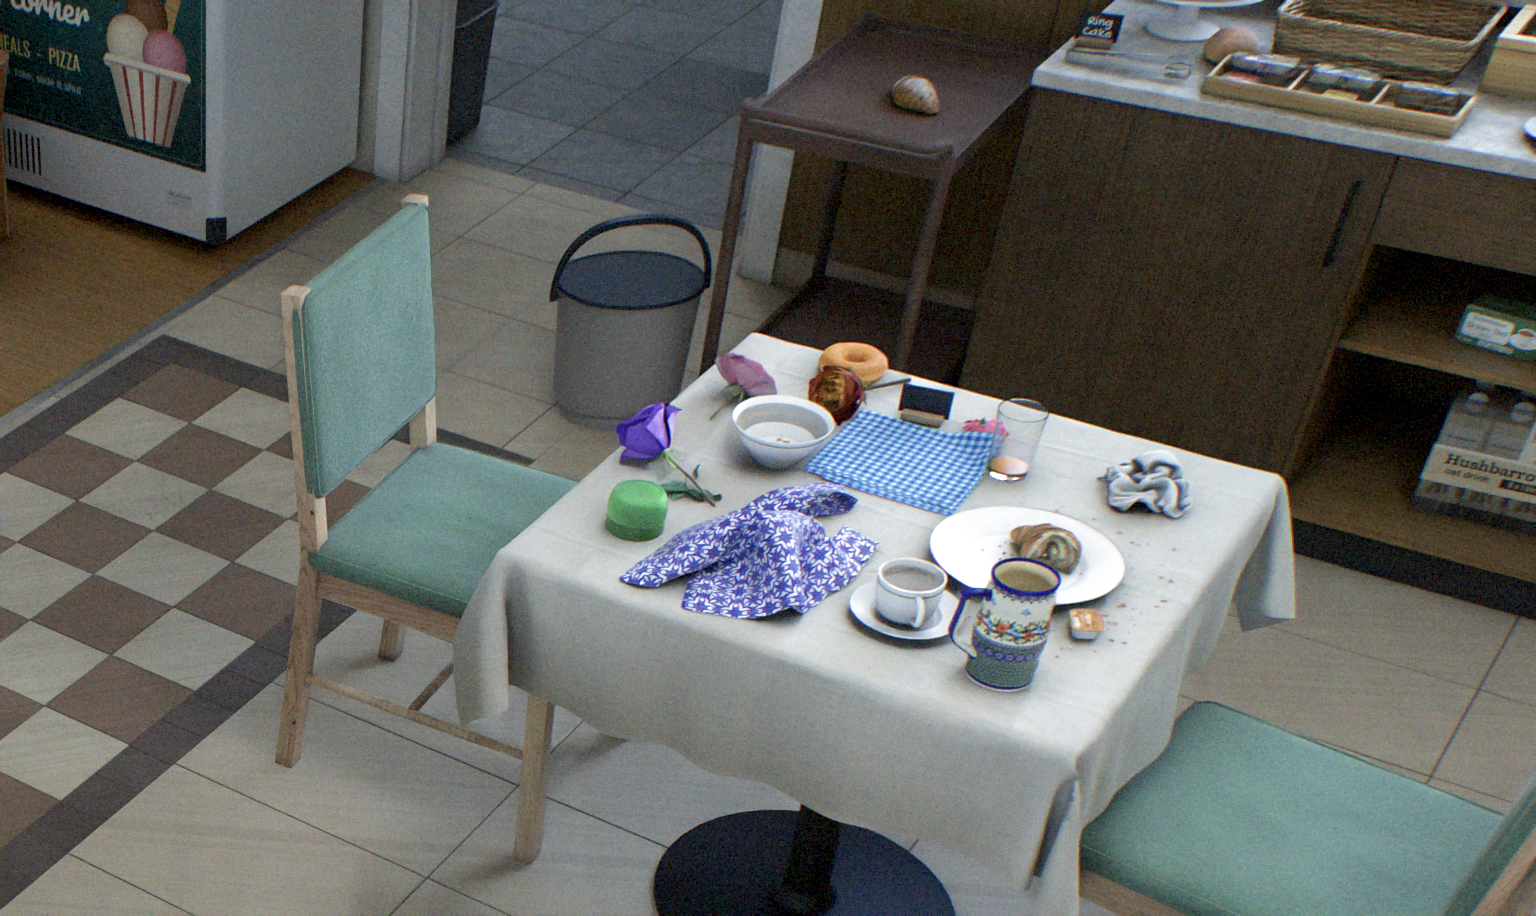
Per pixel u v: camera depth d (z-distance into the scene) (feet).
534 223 18.956
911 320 14.574
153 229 18.986
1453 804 10.313
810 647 9.832
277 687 13.836
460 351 17.220
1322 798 10.377
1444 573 14.335
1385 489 14.662
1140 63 13.826
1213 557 10.327
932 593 9.754
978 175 16.554
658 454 10.972
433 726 12.415
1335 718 13.434
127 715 13.627
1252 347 14.088
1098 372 14.726
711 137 20.253
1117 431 14.848
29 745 13.404
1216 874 9.946
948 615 9.936
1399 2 14.073
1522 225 12.932
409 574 11.945
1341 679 13.734
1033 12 15.780
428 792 13.008
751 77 21.311
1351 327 14.000
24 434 16.321
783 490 10.729
